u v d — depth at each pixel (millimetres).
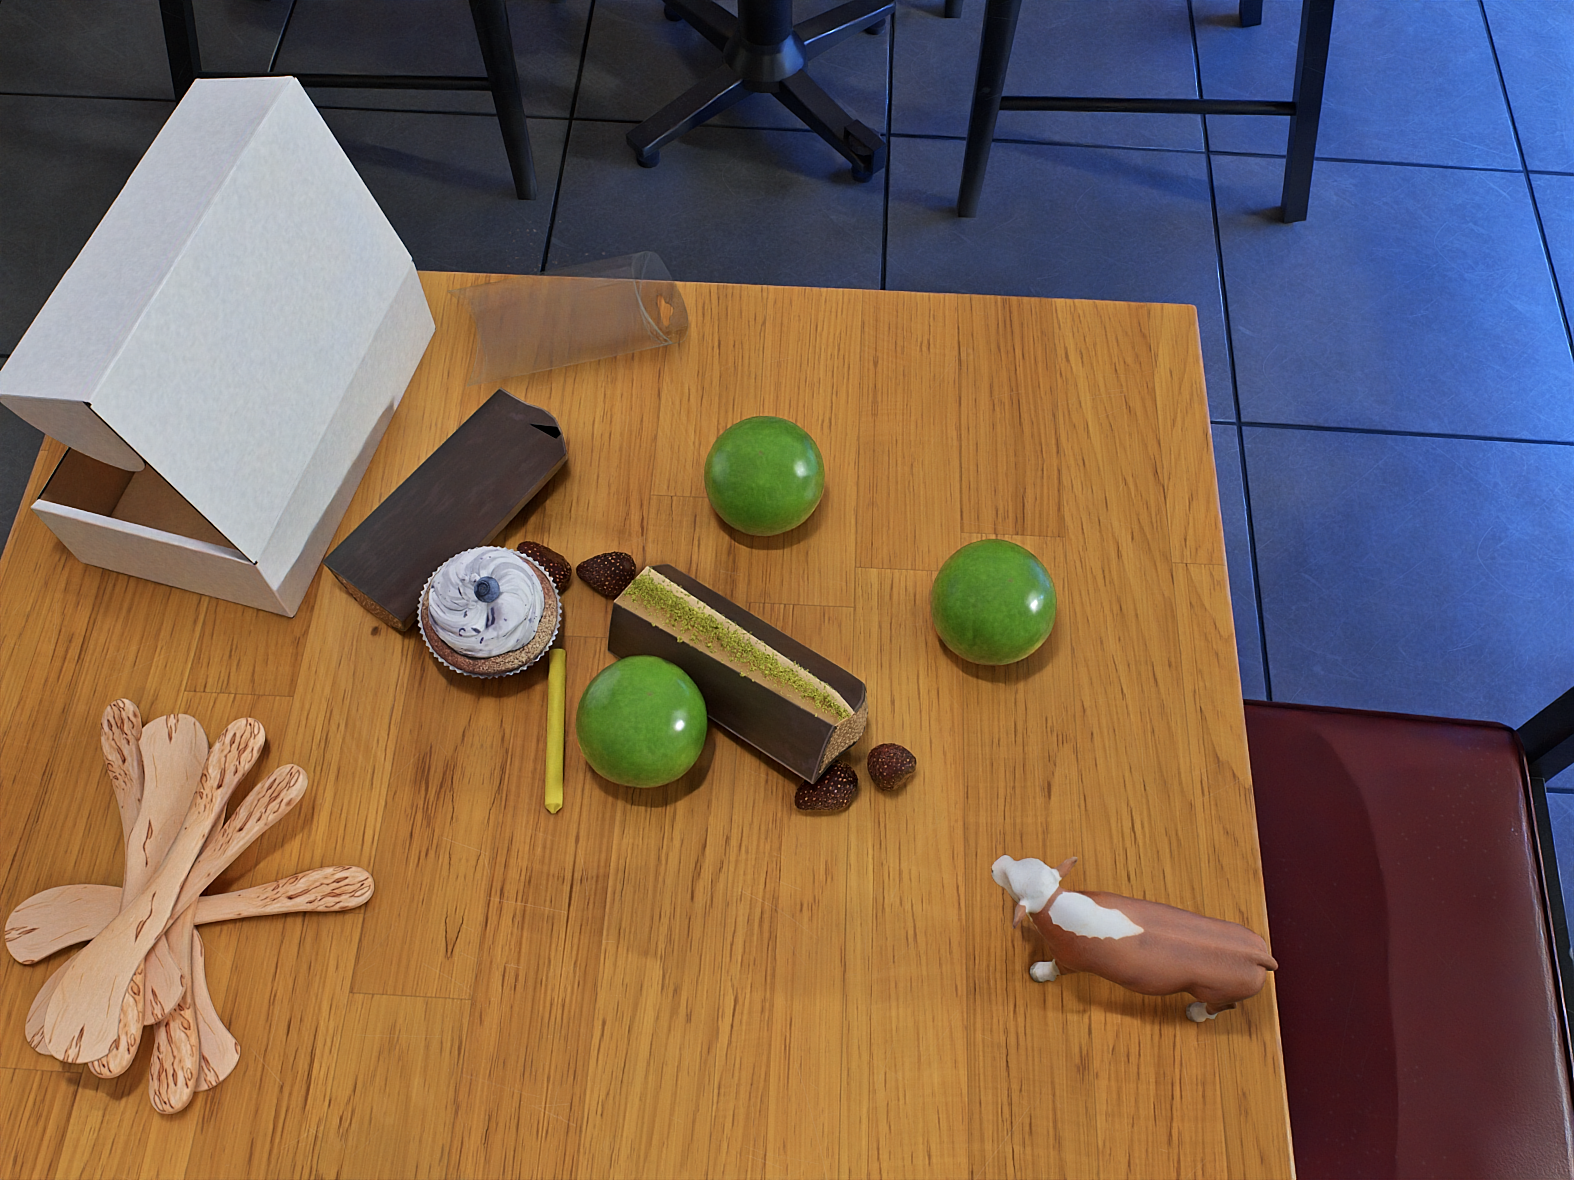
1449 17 2083
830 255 1848
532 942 670
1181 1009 658
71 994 615
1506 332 1799
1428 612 1604
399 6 2071
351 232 735
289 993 658
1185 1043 651
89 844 691
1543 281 1840
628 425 813
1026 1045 650
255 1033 649
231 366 664
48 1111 631
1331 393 1750
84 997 615
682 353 838
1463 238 1874
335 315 731
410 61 2015
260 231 671
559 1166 623
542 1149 626
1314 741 1030
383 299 768
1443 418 1733
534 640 707
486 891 682
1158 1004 659
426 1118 632
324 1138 628
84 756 713
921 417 817
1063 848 695
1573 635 1592
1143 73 2017
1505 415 1737
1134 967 605
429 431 810
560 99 1981
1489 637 1589
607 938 672
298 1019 652
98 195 1889
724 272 1833
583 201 1889
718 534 779
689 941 671
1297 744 1029
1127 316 854
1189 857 693
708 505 788
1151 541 779
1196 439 812
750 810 703
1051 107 1716
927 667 741
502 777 710
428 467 759
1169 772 714
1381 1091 915
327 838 694
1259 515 1664
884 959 668
